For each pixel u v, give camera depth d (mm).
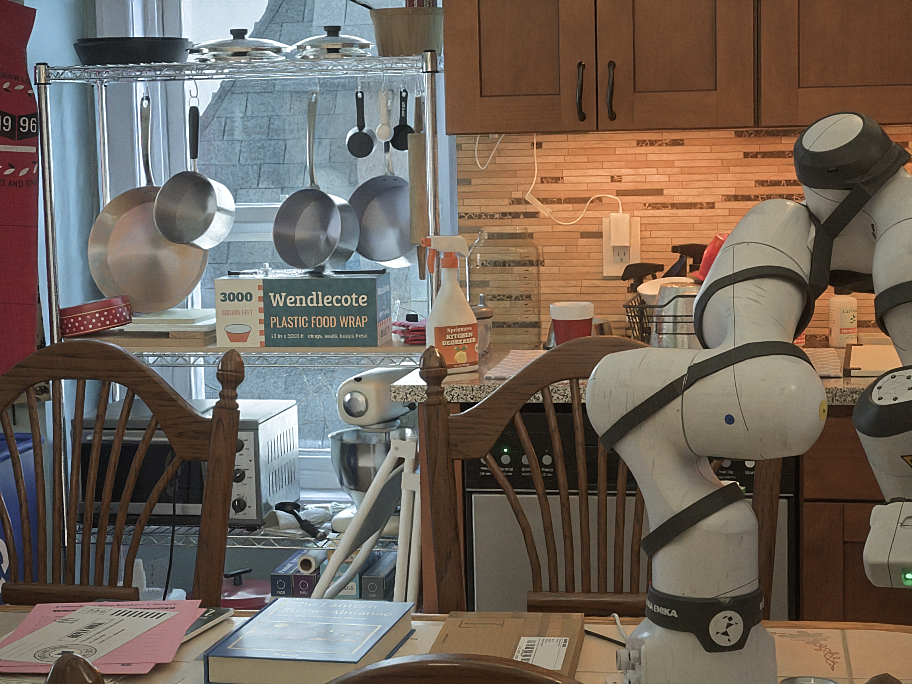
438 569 2494
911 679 2038
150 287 4306
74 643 2207
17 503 3732
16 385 2629
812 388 1814
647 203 3847
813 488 3236
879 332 3782
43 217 4222
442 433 2502
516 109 3557
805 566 3255
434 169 3879
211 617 2325
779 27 3438
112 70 4263
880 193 1955
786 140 3773
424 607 3409
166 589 4070
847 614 3259
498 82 3566
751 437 1817
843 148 1955
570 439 3309
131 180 4469
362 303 3959
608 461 3336
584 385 3276
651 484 1875
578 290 3898
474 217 3925
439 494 2498
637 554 2461
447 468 2499
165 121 4566
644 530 3305
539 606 2473
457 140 3912
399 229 4200
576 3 3509
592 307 3493
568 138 3863
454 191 4310
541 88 3550
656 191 3839
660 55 3496
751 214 2029
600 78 3517
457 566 2491
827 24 3427
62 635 2244
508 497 2498
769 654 1914
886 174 1945
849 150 1953
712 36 3472
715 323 1939
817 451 3226
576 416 2495
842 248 2021
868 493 3217
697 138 3810
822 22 3429
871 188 1945
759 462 2434
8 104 4003
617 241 3835
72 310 4104
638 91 3513
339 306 3968
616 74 3510
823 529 3241
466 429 2507
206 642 2252
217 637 2273
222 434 2525
